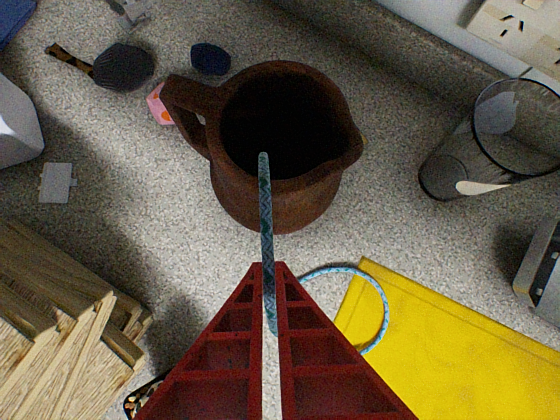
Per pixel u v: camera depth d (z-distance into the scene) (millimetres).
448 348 400
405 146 454
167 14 483
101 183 431
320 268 418
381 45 449
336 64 475
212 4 488
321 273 412
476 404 389
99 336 295
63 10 479
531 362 400
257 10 489
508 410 389
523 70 383
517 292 387
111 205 426
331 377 97
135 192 430
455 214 437
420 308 408
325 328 114
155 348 394
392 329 402
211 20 483
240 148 404
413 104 467
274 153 435
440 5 372
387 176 445
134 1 479
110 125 447
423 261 424
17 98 410
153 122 450
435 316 407
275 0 486
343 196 438
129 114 451
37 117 442
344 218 432
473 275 422
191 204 429
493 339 404
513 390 393
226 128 314
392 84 472
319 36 483
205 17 484
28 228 413
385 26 420
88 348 292
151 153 441
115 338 310
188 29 479
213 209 429
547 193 447
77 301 269
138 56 424
